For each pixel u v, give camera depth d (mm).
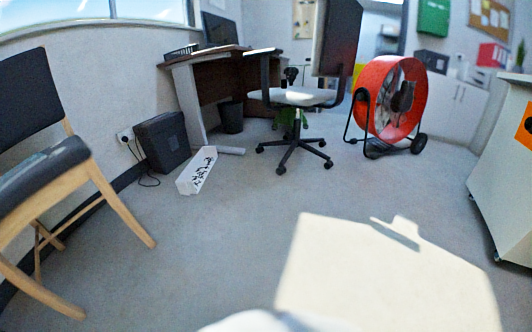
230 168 1035
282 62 1586
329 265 494
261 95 828
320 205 738
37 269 195
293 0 1423
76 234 537
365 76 887
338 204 735
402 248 500
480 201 492
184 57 828
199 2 1041
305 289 434
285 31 1682
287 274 481
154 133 835
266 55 625
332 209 712
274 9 1548
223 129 1570
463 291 287
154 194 831
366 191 797
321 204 743
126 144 859
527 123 203
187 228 643
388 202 714
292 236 607
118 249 519
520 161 260
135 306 350
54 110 352
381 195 761
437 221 567
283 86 867
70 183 274
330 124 1730
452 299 285
